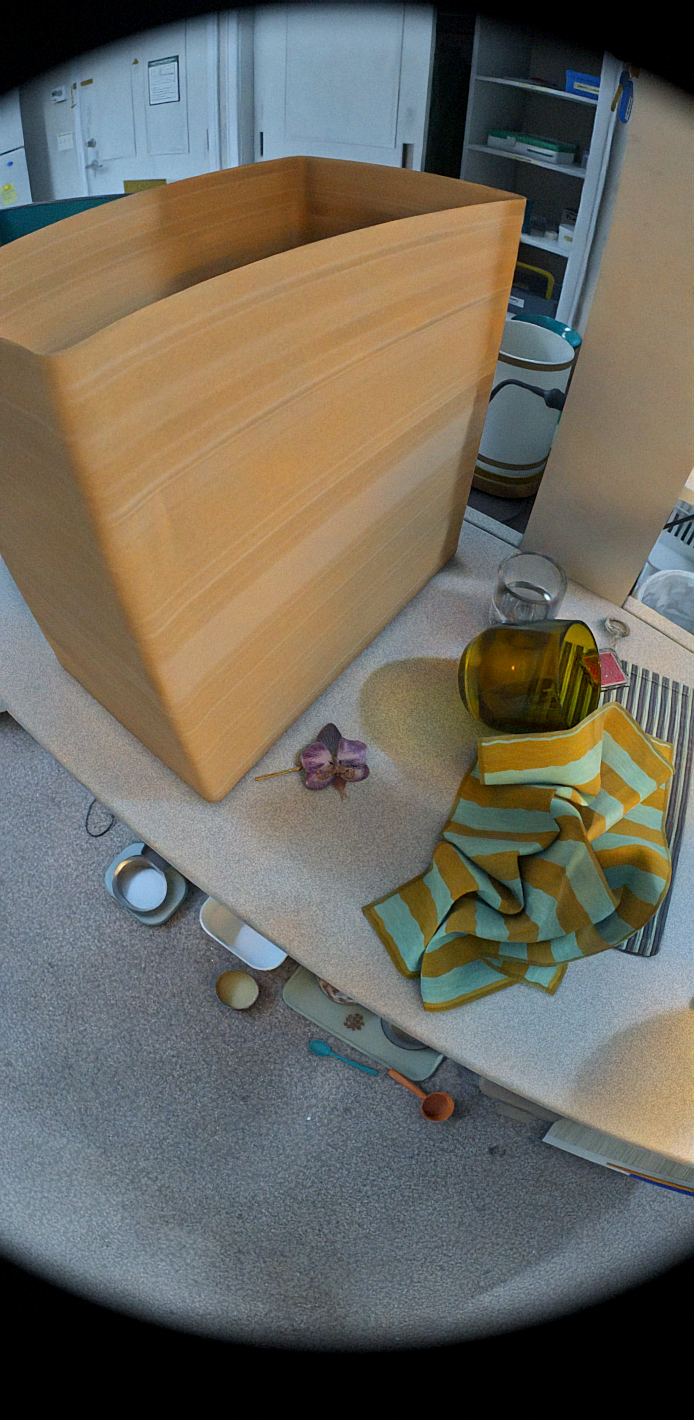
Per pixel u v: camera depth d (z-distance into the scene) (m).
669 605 1.356
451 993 0.346
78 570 0.250
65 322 0.295
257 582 0.301
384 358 0.271
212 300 0.169
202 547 0.249
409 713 0.461
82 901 1.226
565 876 0.343
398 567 0.449
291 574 0.325
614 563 0.498
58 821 1.323
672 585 1.296
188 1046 1.073
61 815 1.331
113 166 1.939
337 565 0.364
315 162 0.327
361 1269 0.787
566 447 0.447
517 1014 0.344
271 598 0.322
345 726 0.453
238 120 1.517
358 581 0.404
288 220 0.374
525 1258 0.784
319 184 0.342
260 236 0.365
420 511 0.422
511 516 0.740
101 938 1.185
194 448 0.209
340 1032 1.107
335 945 0.369
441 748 0.446
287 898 0.385
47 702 0.454
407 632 0.500
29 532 0.269
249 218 0.345
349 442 0.294
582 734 0.390
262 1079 1.045
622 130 0.972
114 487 0.187
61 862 1.270
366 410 0.288
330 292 0.211
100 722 0.447
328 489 0.305
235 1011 1.123
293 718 0.444
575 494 0.475
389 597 0.470
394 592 0.472
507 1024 0.340
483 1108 1.013
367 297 0.230
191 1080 1.031
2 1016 1.053
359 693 0.468
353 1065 1.059
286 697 0.414
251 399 0.217
